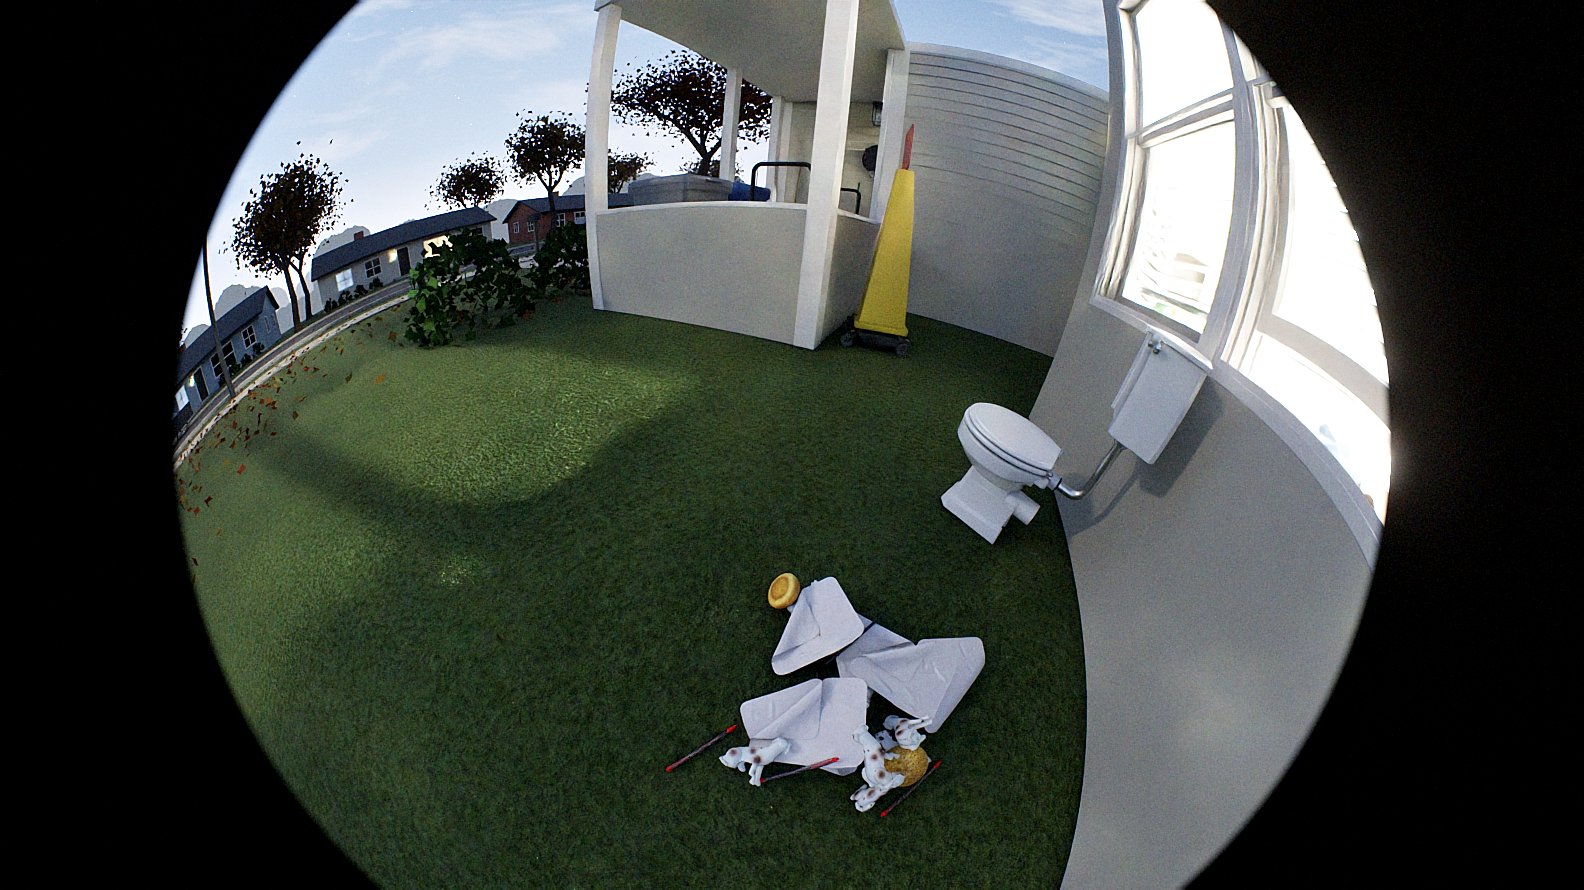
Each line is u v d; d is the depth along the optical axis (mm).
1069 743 354
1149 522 468
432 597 493
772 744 393
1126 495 580
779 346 1834
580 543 714
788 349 1806
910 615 640
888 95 1910
